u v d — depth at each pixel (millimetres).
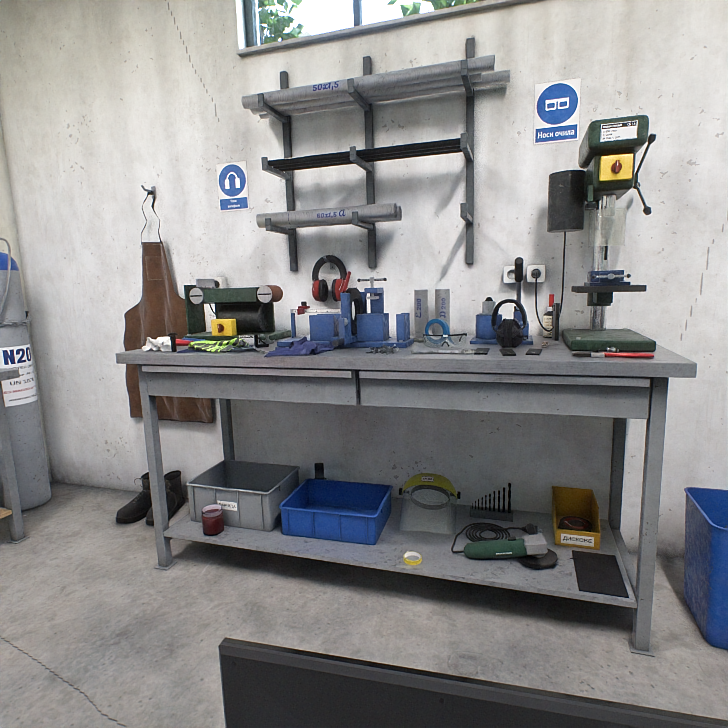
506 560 1721
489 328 1844
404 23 1960
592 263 1792
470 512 2040
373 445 2315
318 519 1887
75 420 2859
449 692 641
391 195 2099
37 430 2623
